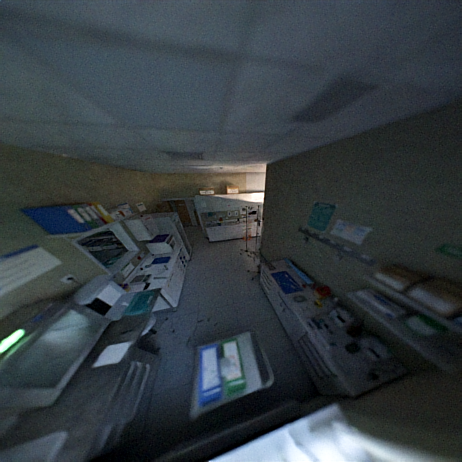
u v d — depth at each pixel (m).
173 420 1.148
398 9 0.280
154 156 1.572
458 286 0.634
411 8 0.279
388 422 0.494
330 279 1.473
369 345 0.955
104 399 0.838
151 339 1.762
